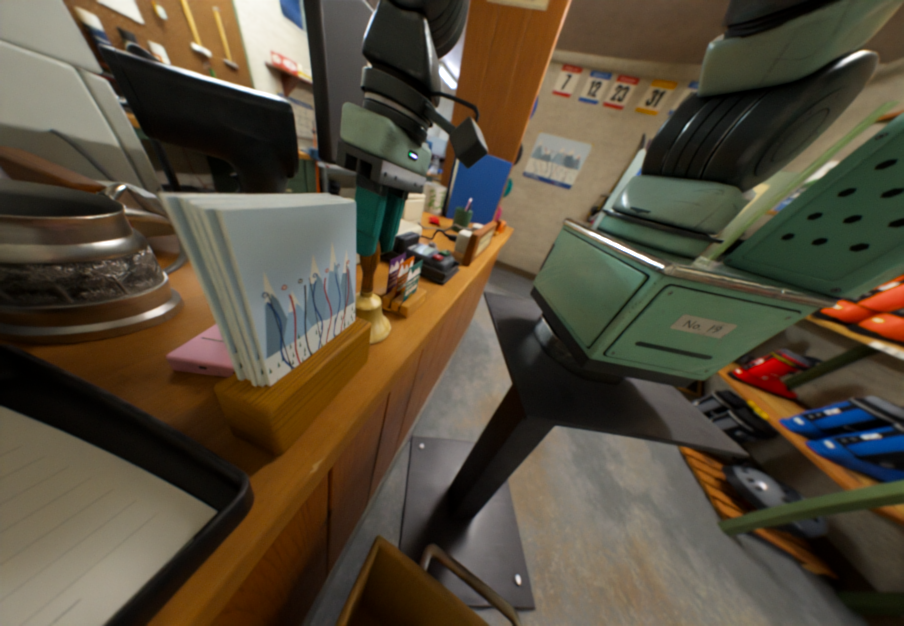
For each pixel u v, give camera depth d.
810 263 0.314
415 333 0.378
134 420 0.193
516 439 0.626
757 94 0.288
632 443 1.478
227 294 0.137
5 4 0.356
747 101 0.291
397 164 0.224
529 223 3.193
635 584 0.958
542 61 1.054
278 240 0.145
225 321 0.153
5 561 0.149
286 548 0.311
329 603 0.735
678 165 0.340
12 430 0.188
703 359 0.349
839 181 0.314
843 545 1.210
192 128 0.299
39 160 0.328
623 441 1.472
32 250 0.212
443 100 5.132
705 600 0.995
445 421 1.264
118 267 0.244
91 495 0.168
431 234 0.879
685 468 1.442
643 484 1.282
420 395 0.868
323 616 0.719
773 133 0.278
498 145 1.259
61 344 0.246
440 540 0.877
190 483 0.179
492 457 0.683
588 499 1.140
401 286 0.415
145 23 1.724
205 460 0.176
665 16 1.821
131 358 0.246
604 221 0.406
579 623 0.838
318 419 0.234
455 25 0.208
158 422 0.179
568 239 0.450
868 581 1.150
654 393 0.449
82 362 0.236
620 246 0.333
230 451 0.200
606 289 0.339
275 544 0.277
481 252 0.814
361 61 0.394
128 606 0.125
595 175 2.733
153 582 0.130
